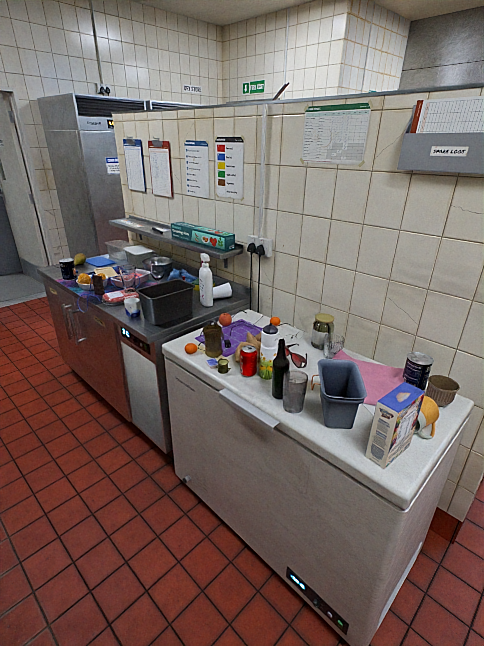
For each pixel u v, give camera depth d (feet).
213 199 6.939
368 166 4.725
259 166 5.937
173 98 15.189
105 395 7.844
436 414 3.711
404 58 15.437
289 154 5.480
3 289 14.691
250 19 14.663
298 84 14.076
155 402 6.297
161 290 6.103
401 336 5.129
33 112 12.000
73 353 8.519
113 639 4.523
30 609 4.804
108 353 6.949
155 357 5.709
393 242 4.799
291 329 5.779
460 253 4.297
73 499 6.224
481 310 4.331
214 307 6.429
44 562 5.318
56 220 13.510
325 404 3.692
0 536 5.659
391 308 5.103
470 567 5.321
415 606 4.870
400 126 4.329
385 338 5.311
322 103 4.895
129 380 6.770
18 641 4.512
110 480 6.574
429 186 4.308
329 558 4.107
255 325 5.872
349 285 5.452
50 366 9.807
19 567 5.261
